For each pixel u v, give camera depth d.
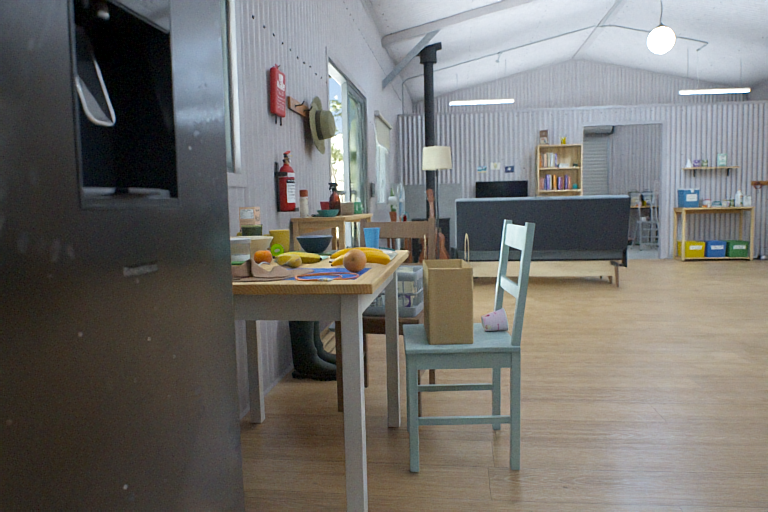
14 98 0.411
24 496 0.414
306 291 1.427
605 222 5.952
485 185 8.897
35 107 0.432
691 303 4.986
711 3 7.740
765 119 8.353
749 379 2.859
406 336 2.109
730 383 2.809
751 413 2.406
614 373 3.038
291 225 3.338
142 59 0.644
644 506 1.703
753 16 7.828
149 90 0.646
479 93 11.960
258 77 2.813
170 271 0.638
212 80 0.752
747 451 2.045
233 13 2.493
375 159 6.667
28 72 0.424
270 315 1.506
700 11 8.061
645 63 11.045
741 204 8.332
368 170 6.144
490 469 1.981
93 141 0.620
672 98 11.461
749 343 3.565
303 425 2.426
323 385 2.966
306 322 3.044
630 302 5.118
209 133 0.742
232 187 2.485
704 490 1.782
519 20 8.108
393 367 2.349
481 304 5.216
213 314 0.749
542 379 2.973
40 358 0.435
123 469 0.541
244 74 2.606
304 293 1.429
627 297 5.383
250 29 2.714
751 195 8.479
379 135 6.901
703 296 5.322
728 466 1.936
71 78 0.474
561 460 2.033
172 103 0.646
